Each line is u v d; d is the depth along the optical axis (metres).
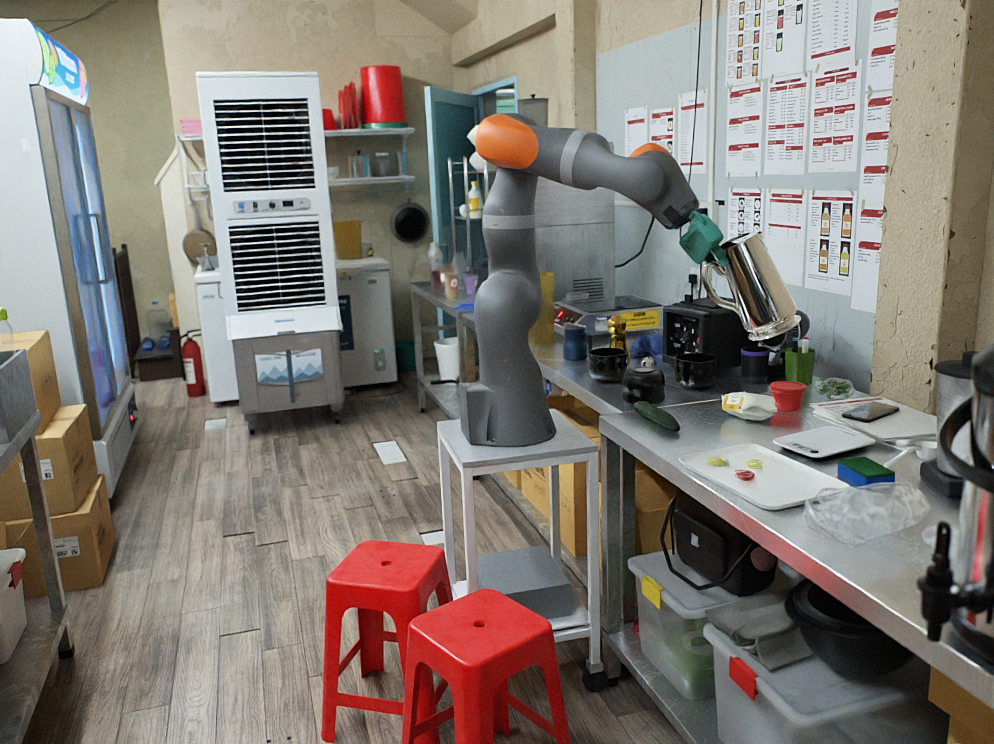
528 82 4.975
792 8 2.620
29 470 2.475
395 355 5.655
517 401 2.192
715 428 2.072
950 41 1.932
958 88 1.925
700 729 1.932
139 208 6.673
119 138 6.519
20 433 2.276
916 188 2.076
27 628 2.492
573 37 3.995
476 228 6.143
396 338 6.478
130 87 6.463
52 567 2.557
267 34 5.730
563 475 2.821
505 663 1.785
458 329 3.919
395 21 5.957
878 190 2.352
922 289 2.093
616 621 2.330
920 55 2.019
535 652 1.838
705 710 1.997
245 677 2.495
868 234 2.408
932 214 2.037
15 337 3.162
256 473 4.193
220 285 5.208
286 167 4.708
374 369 5.622
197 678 2.500
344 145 6.042
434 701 2.140
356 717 2.292
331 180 5.797
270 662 2.566
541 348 3.043
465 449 2.189
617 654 2.281
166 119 6.587
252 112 4.542
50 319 3.506
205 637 2.721
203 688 2.450
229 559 3.266
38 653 2.357
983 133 1.965
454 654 1.776
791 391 2.158
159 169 6.652
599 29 3.974
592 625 2.300
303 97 4.491
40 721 2.331
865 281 2.441
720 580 1.956
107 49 6.360
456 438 2.281
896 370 2.208
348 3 5.837
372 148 6.105
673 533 2.415
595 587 2.274
